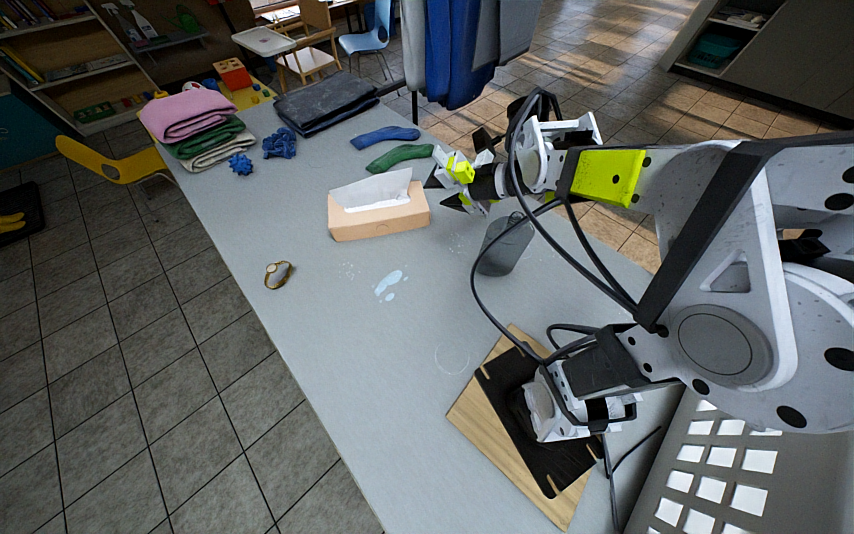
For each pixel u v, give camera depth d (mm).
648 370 178
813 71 2263
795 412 109
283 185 749
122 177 1610
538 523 374
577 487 386
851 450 209
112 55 2308
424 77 965
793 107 2475
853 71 2134
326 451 1117
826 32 2121
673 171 141
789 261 121
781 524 227
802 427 108
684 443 378
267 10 2862
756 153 106
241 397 1229
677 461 366
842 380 96
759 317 113
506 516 378
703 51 2708
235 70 1693
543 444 352
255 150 836
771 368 111
